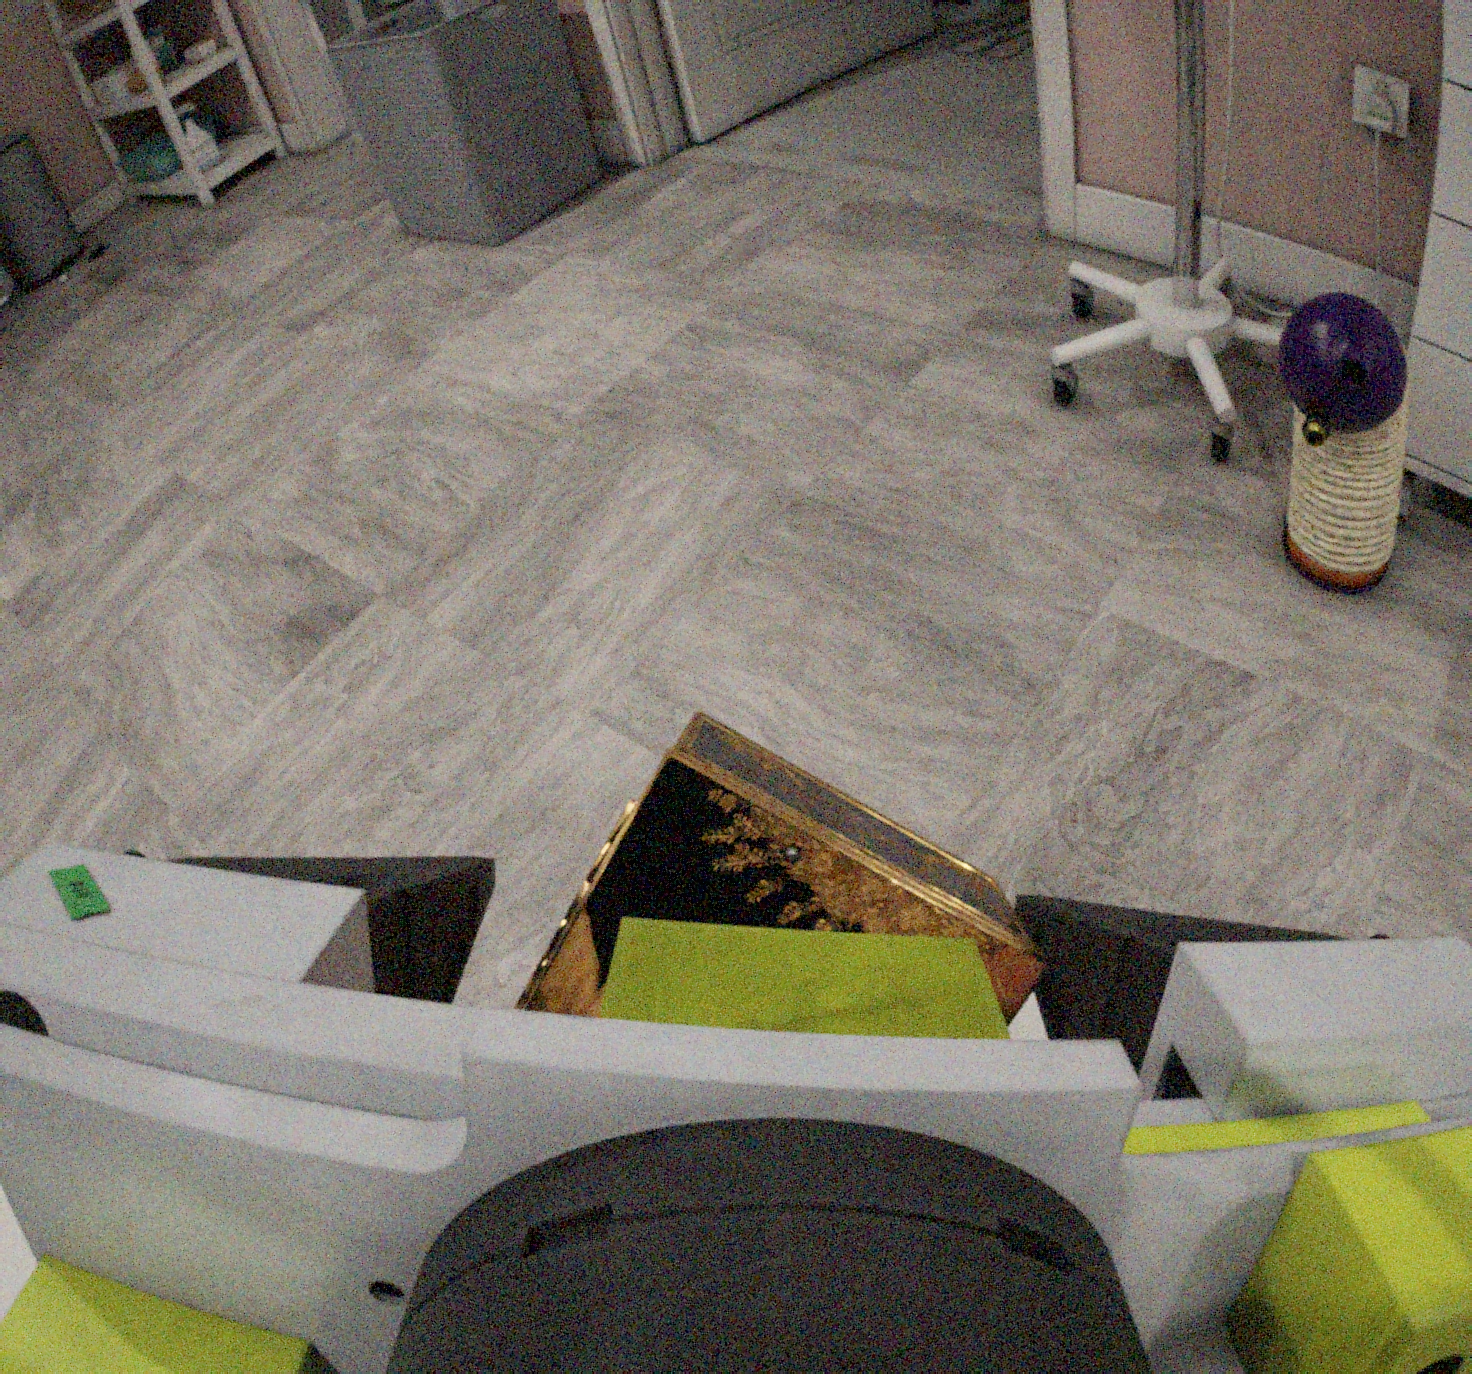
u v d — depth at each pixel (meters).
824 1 2.170
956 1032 0.069
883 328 1.570
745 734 1.144
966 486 1.316
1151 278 1.550
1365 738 0.980
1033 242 1.670
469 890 0.153
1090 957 0.132
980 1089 0.063
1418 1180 0.059
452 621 1.345
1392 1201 0.058
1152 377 1.391
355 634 1.371
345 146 2.845
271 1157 0.066
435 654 1.314
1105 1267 0.061
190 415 1.902
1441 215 0.817
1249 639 1.088
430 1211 0.067
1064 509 1.260
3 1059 0.067
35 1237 0.072
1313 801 0.953
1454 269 0.845
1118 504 1.249
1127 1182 0.068
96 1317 0.067
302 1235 0.068
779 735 1.135
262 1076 0.076
